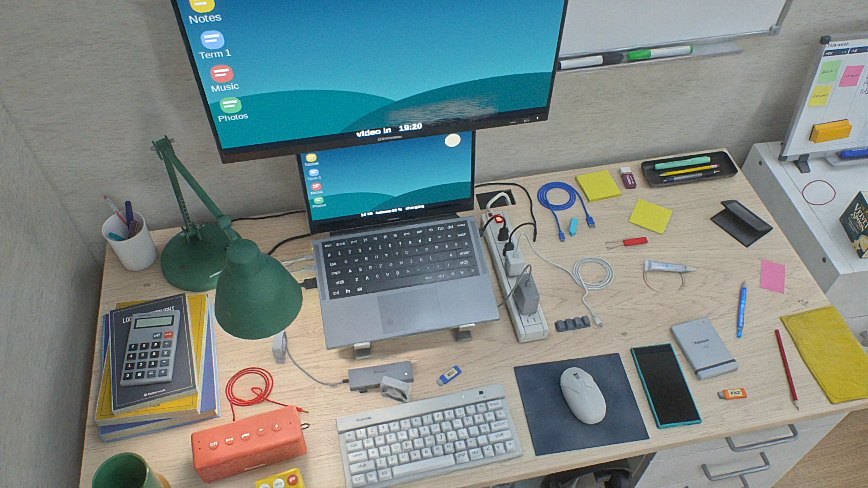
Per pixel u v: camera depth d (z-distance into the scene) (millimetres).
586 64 1366
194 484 1146
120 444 1187
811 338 1329
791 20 1445
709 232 1496
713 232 1496
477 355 1302
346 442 1174
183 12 905
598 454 1184
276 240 1471
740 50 1403
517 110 1157
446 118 1139
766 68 1535
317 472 1160
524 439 1200
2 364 1079
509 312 1352
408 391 1212
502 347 1313
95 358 1290
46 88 1214
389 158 1231
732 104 1600
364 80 1047
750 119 1652
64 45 1161
